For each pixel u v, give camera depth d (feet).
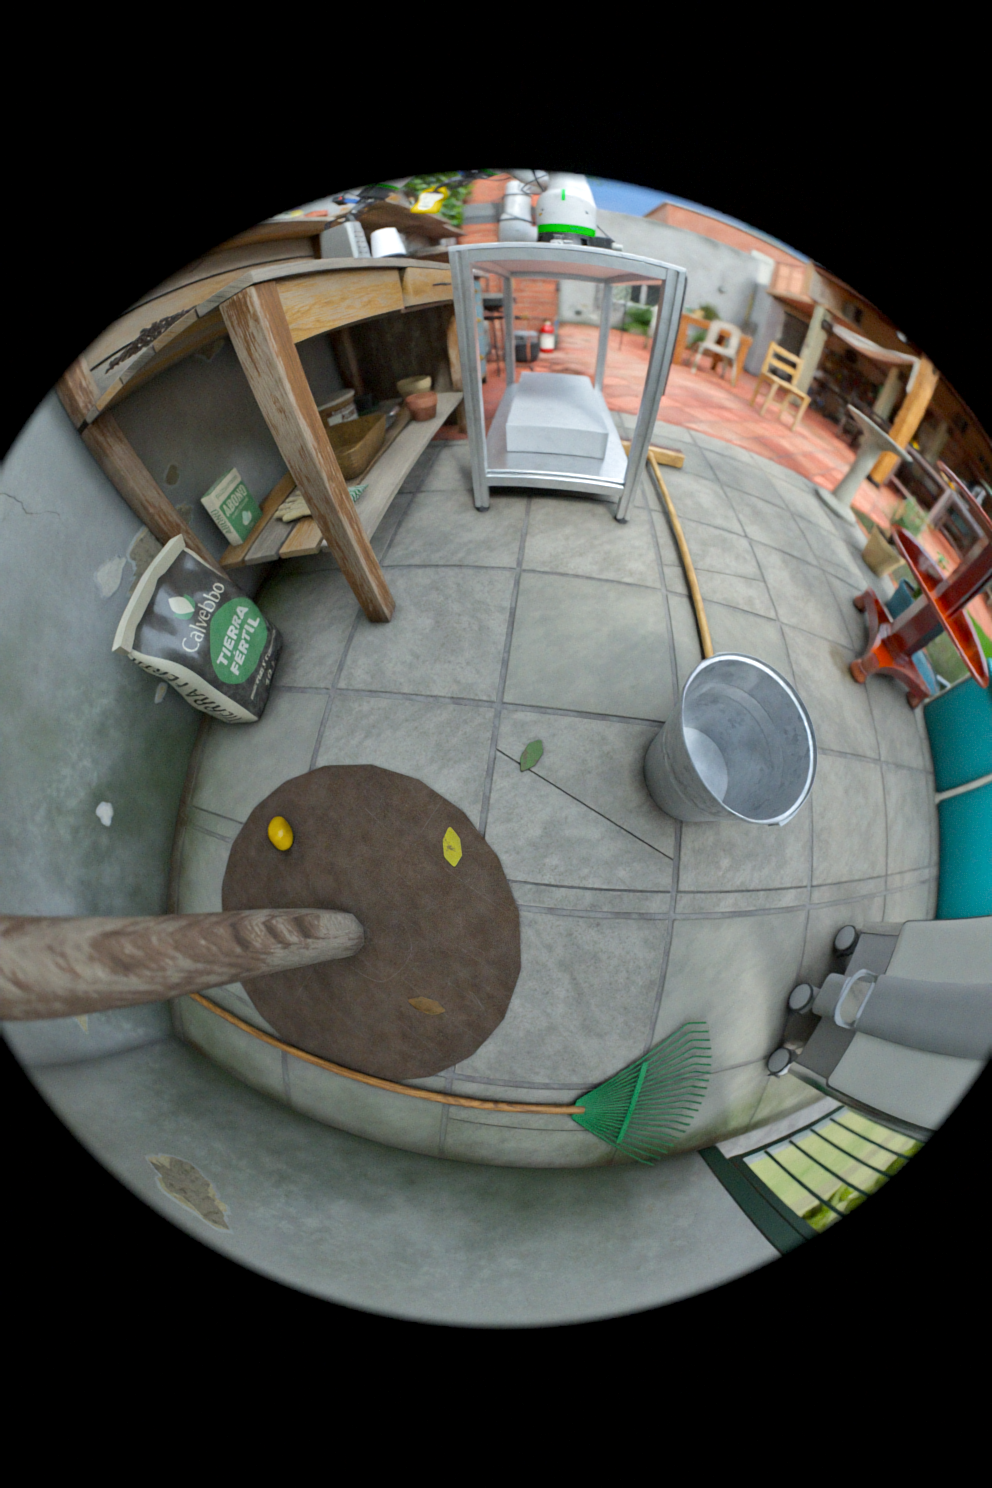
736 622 2.665
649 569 2.844
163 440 1.072
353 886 2.102
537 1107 1.555
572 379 3.116
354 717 2.481
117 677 1.518
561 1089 1.648
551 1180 1.209
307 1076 1.639
